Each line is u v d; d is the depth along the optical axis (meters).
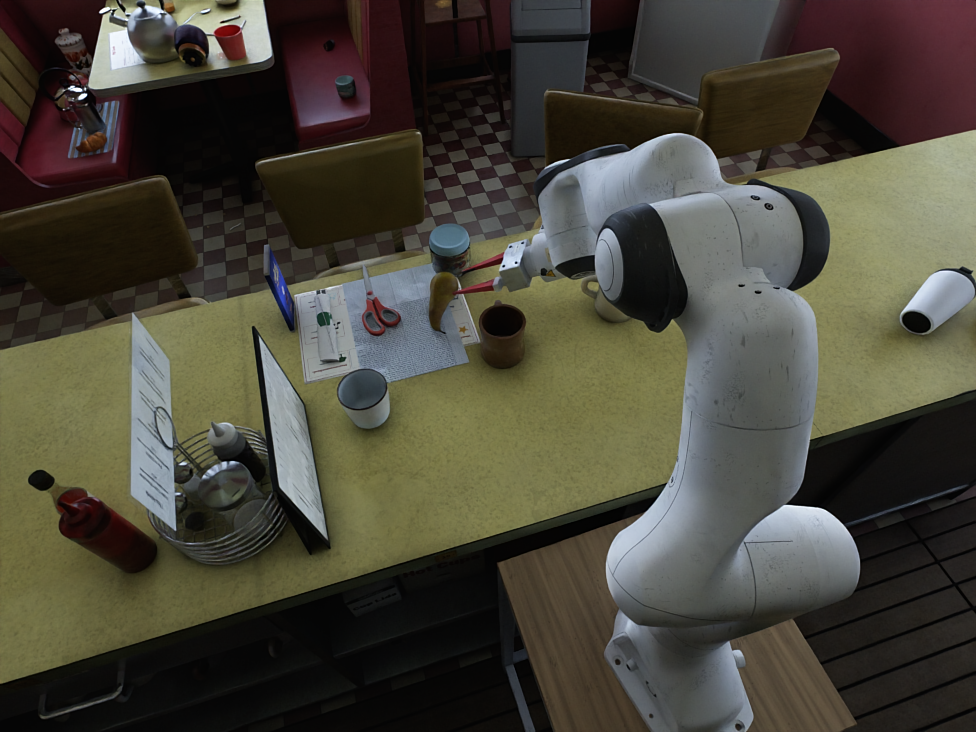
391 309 1.229
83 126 2.559
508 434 1.054
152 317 1.255
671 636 0.706
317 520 0.912
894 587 1.774
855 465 1.380
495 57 3.071
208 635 0.954
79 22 2.907
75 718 1.220
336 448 1.049
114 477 1.030
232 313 1.254
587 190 0.726
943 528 1.876
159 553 0.945
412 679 1.669
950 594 1.757
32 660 0.856
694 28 3.159
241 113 3.459
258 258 2.743
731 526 0.531
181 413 1.105
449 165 3.127
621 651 0.865
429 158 3.171
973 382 1.087
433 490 0.995
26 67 2.663
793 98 1.783
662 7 3.214
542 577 0.944
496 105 3.466
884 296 1.220
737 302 0.484
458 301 1.252
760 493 0.515
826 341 1.155
